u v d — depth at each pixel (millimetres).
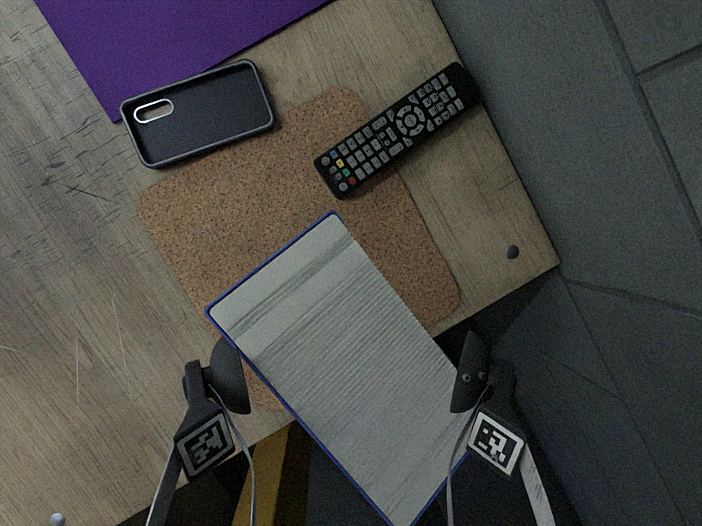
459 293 438
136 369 416
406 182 419
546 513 114
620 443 578
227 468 1045
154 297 410
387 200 416
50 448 417
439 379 192
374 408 178
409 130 391
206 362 422
